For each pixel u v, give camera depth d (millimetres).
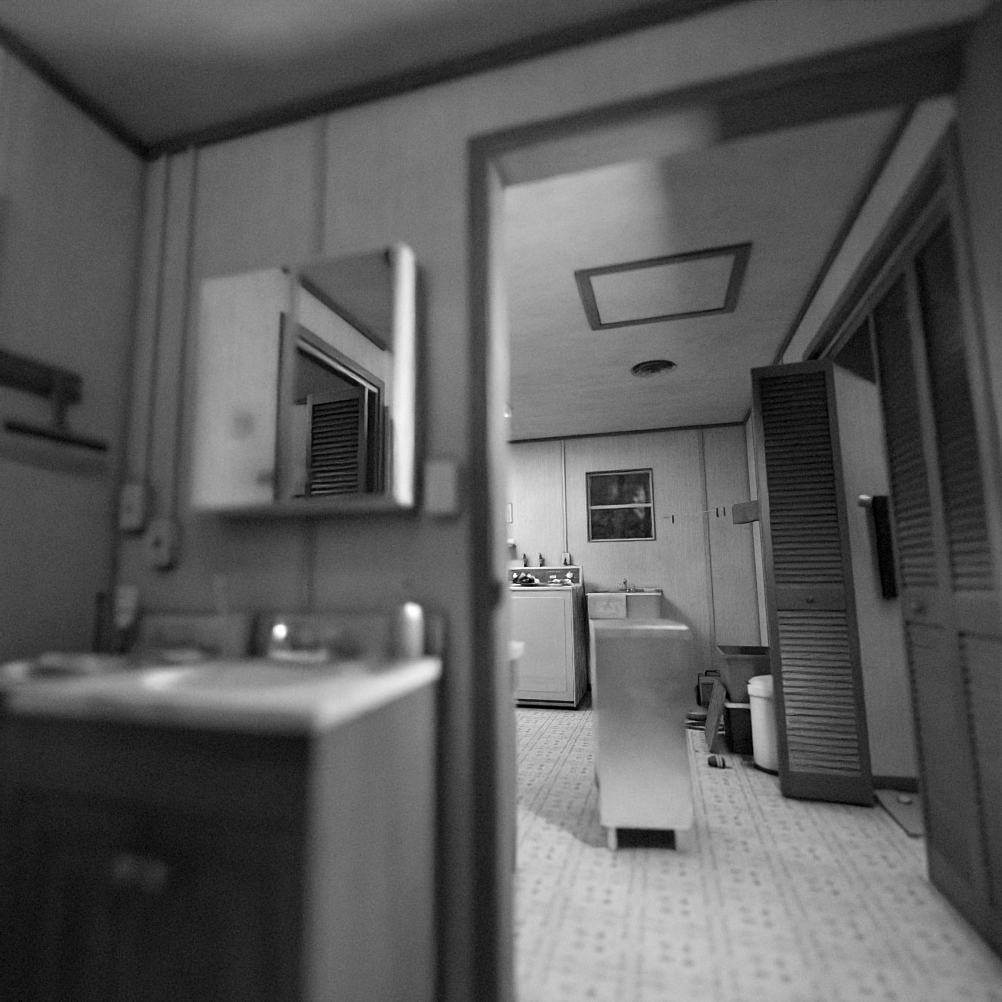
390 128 1494
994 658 1408
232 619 1305
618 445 5153
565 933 1588
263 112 1587
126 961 845
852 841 2107
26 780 939
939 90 1227
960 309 1484
